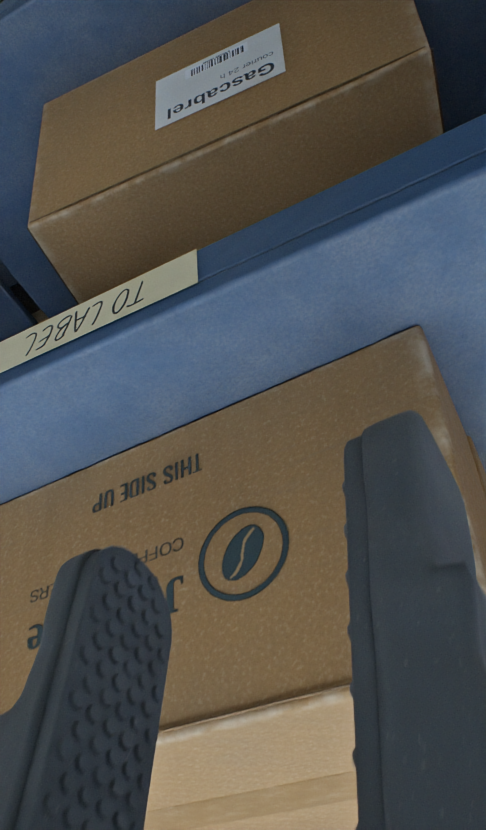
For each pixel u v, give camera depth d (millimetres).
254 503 354
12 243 770
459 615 85
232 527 354
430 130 524
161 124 565
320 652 304
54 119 638
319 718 309
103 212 567
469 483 335
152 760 133
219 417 390
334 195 325
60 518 420
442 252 320
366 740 83
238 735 322
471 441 412
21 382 374
